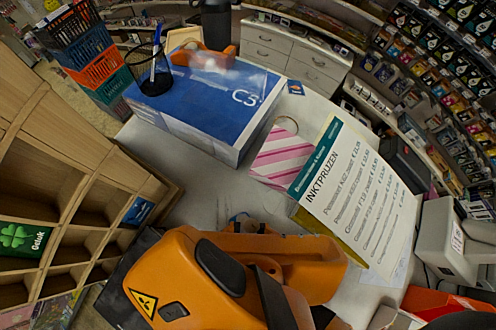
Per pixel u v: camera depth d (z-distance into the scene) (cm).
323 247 15.1
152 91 31.2
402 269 28.6
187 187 37.5
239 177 37.7
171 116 31.1
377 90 101.9
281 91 34.9
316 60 99.4
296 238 17.2
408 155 28.2
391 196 23.4
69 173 14.4
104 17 181.4
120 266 23.5
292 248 15.5
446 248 18.4
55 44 58.9
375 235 21.8
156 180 26.6
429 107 69.4
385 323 21.4
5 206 6.9
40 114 6.7
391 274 19.5
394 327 22.1
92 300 117.7
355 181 24.5
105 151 14.3
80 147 11.4
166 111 31.5
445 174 75.4
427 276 25.8
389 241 21.2
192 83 33.3
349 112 126.4
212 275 6.4
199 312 6.3
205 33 37.3
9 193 8.1
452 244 17.9
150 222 31.6
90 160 13.1
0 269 6.5
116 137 42.2
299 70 118.0
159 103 32.2
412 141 86.8
